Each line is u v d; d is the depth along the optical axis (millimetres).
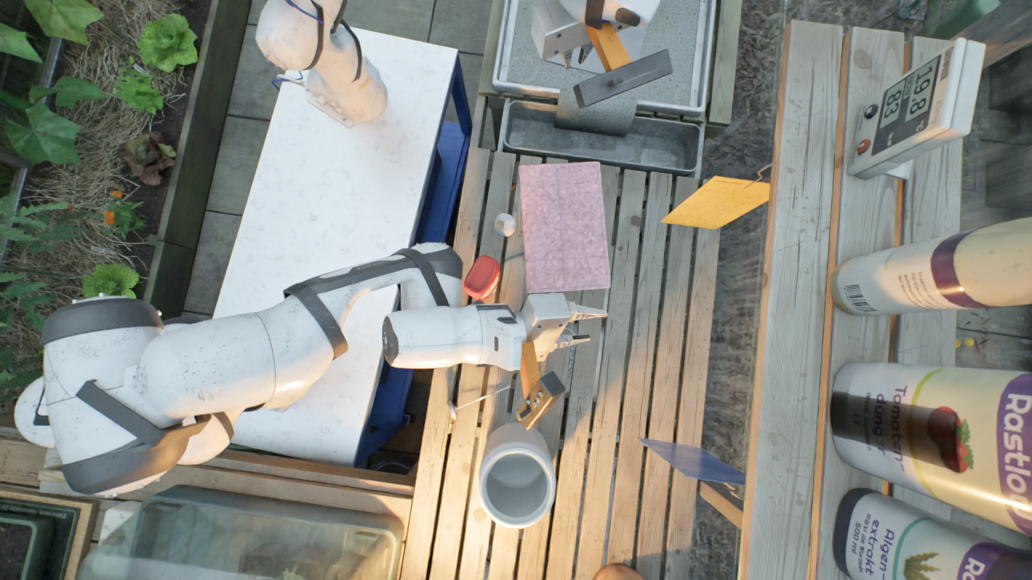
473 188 1039
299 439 1115
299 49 851
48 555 928
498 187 1039
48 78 1756
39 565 905
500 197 1036
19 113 1816
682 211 727
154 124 1749
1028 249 287
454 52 1228
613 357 997
